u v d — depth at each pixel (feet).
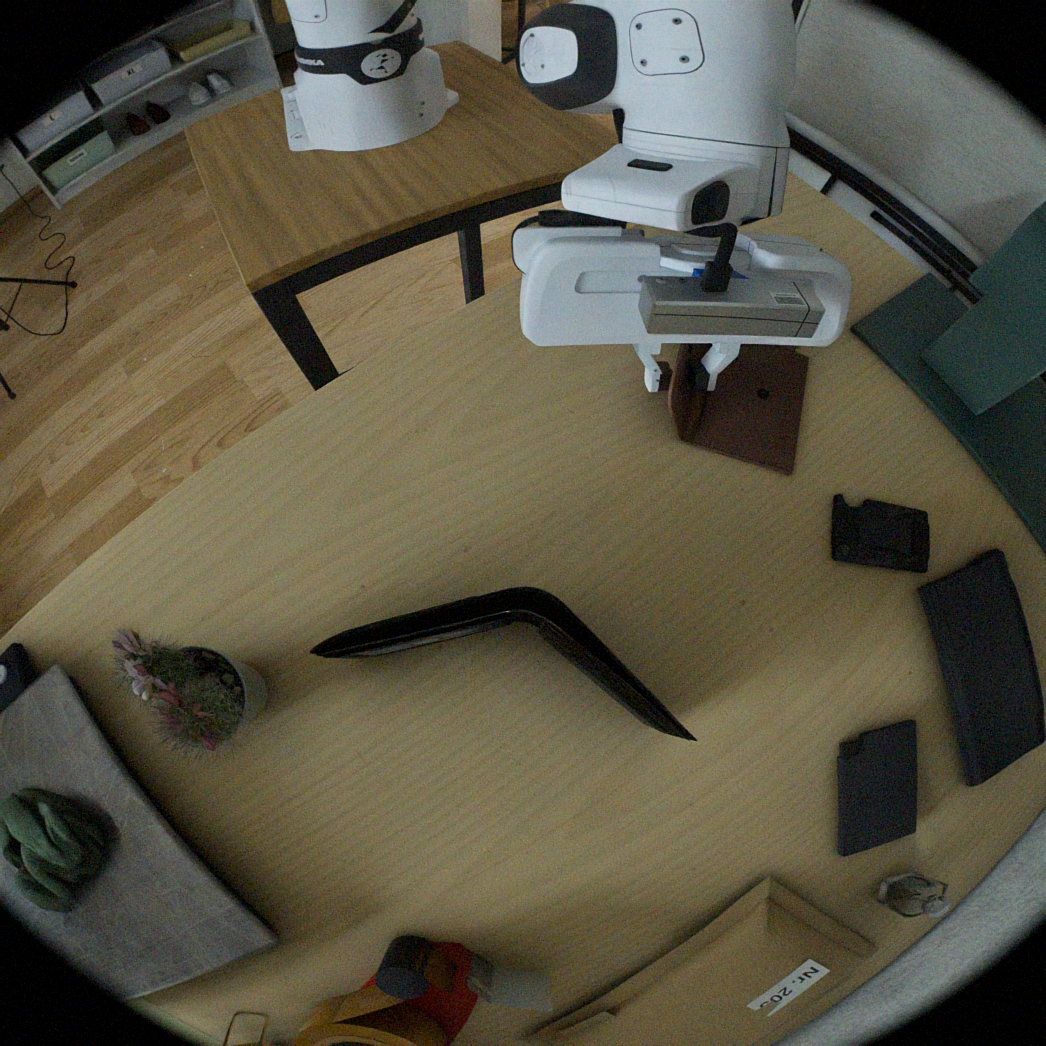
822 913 1.014
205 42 4.598
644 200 0.724
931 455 1.377
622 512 1.310
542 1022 0.949
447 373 1.396
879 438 1.384
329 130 1.454
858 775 1.112
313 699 1.179
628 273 1.003
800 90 3.083
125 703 1.150
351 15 0.983
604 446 1.352
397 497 1.307
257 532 1.277
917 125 2.592
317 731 1.160
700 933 1.007
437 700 1.188
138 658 0.857
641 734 1.177
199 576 1.245
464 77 1.692
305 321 1.656
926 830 1.095
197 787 1.105
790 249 0.966
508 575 1.266
